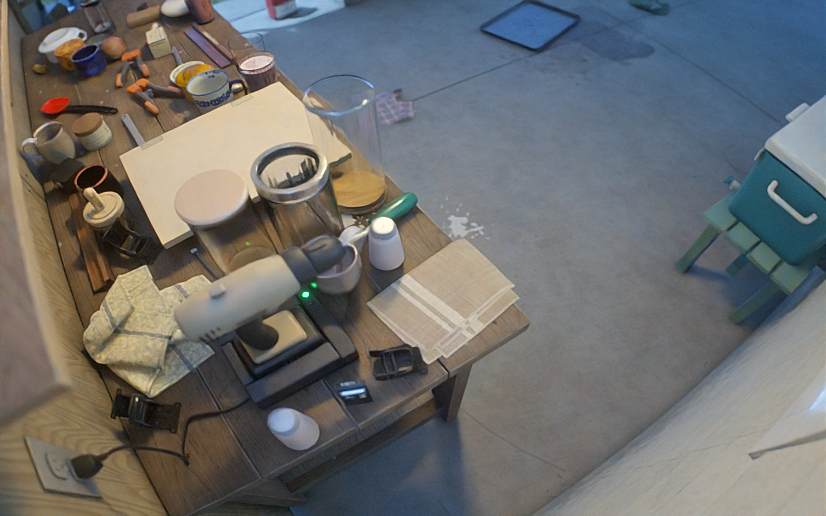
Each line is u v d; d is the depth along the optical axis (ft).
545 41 8.765
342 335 2.484
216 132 3.231
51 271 2.694
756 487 1.385
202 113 3.508
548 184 6.812
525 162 7.046
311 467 4.267
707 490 1.755
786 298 5.637
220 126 3.263
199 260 2.894
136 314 2.612
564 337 5.573
